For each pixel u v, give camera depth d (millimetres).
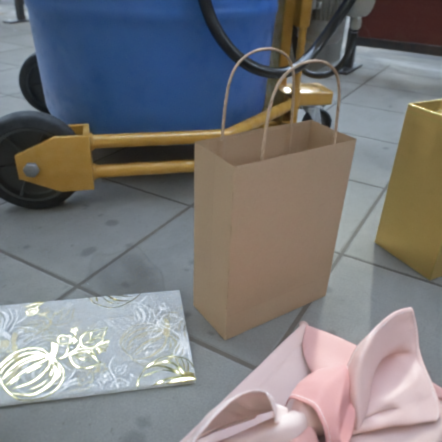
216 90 906
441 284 724
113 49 831
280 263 593
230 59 891
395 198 757
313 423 398
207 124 934
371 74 1972
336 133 545
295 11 1065
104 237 808
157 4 790
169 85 866
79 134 871
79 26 827
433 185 688
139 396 526
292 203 555
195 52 848
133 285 697
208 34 841
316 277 654
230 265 546
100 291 682
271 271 591
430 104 718
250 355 584
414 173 713
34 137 822
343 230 855
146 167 895
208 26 808
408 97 1673
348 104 1569
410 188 727
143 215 878
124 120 900
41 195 871
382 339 461
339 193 597
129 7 790
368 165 1122
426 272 732
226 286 564
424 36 1834
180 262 751
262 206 530
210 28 809
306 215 579
